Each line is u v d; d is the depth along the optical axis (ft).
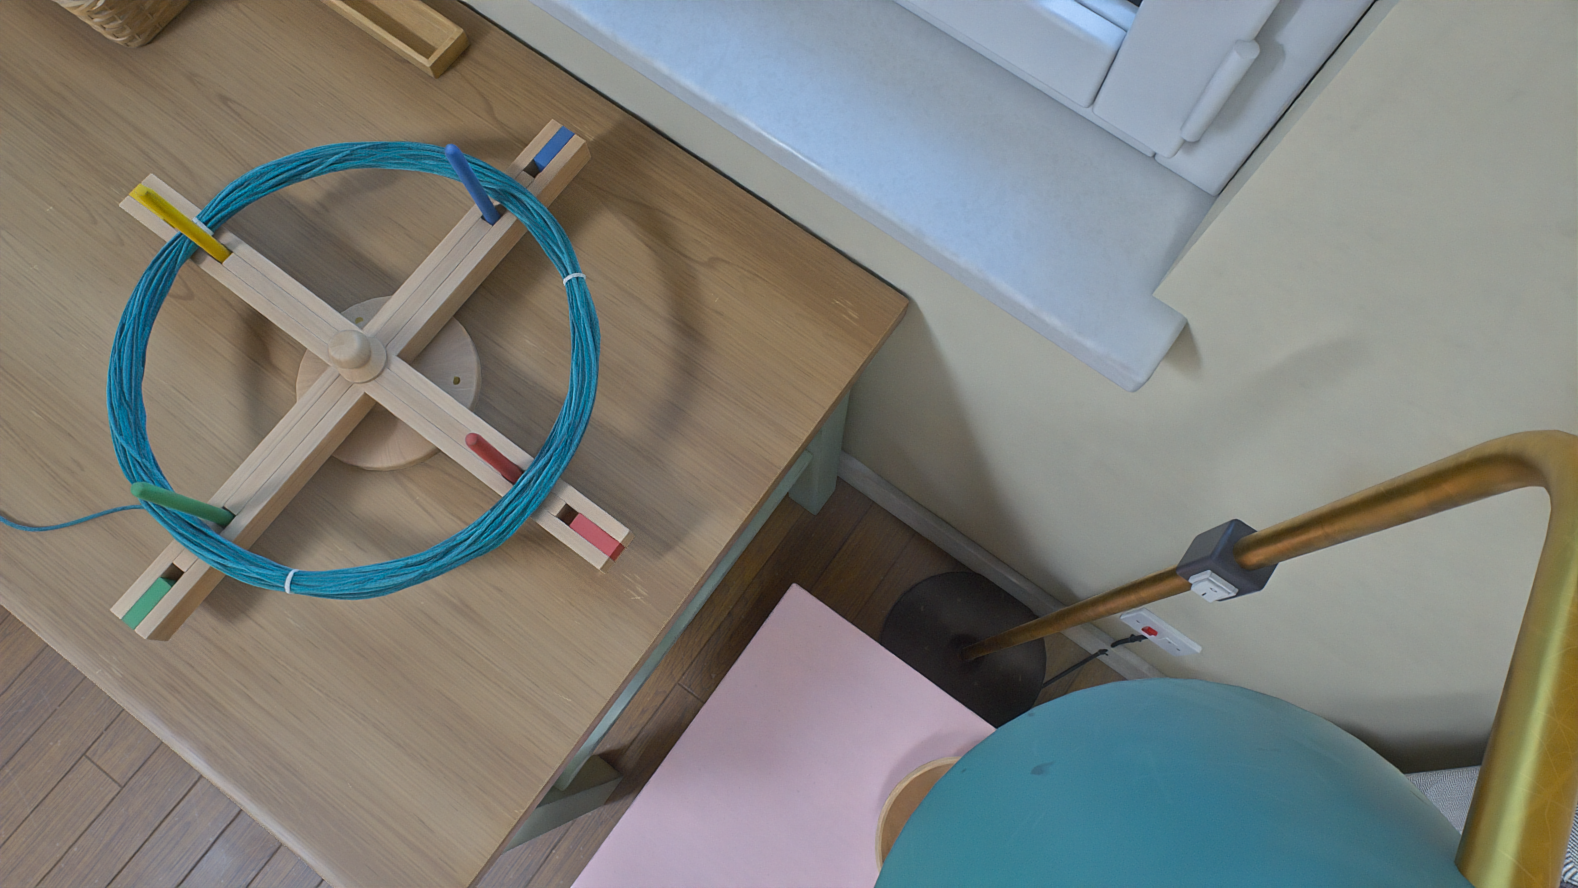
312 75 3.137
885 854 3.274
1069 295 2.168
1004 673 4.998
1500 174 1.387
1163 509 3.108
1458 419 1.872
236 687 2.642
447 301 2.741
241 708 2.628
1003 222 2.214
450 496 2.781
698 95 2.313
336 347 2.563
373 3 3.192
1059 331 2.166
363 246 2.982
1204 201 2.229
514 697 2.638
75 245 2.979
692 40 2.335
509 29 3.194
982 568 5.036
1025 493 3.816
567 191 3.032
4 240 2.982
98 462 2.803
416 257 2.973
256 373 2.875
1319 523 1.517
